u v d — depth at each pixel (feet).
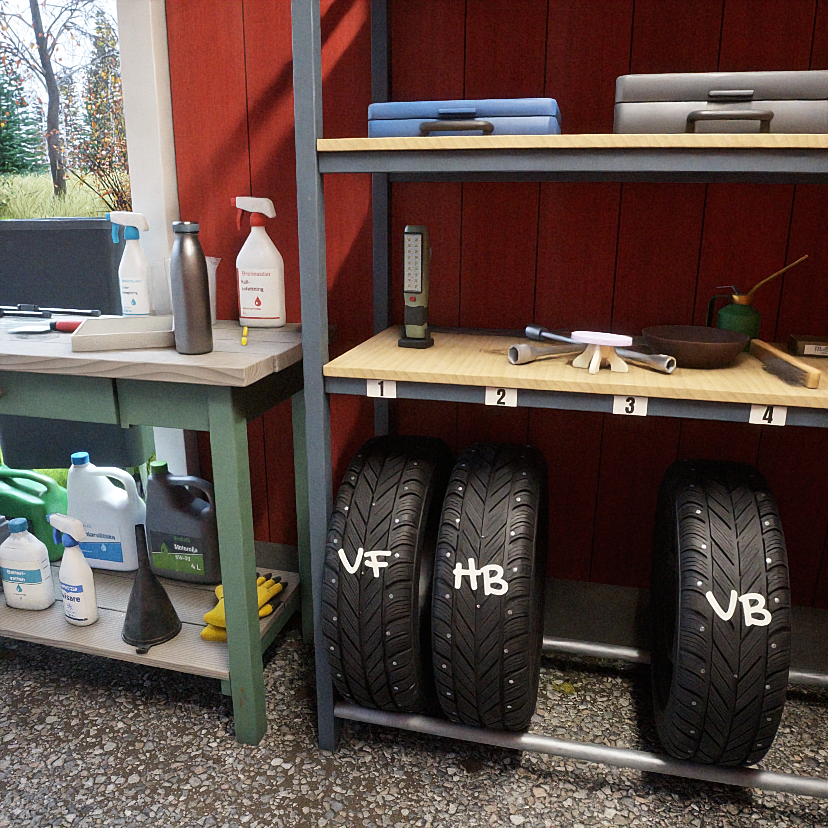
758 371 3.792
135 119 5.208
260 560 6.207
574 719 4.920
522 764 4.514
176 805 4.170
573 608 5.584
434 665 3.941
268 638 5.130
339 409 5.617
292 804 4.194
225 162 5.303
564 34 4.504
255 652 4.523
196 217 5.481
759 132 3.212
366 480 4.241
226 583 4.347
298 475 5.373
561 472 5.302
